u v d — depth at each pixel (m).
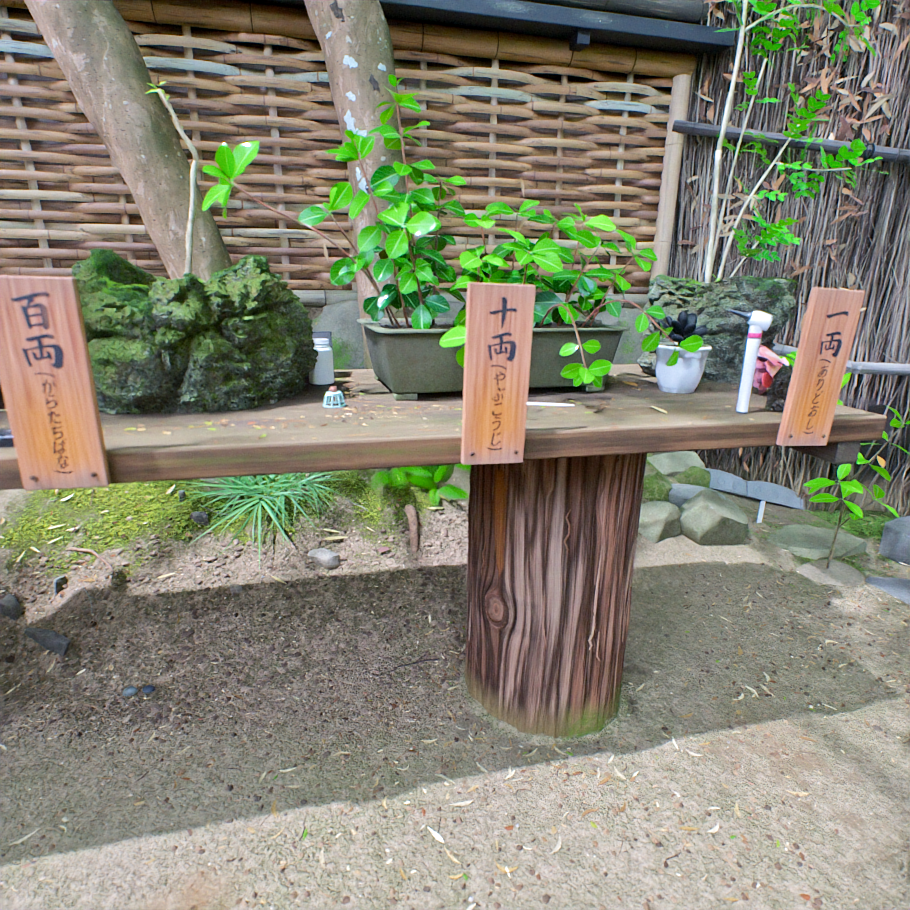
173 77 1.791
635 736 1.162
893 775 1.078
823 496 1.754
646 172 2.272
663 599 1.668
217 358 0.836
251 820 0.968
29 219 1.855
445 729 1.174
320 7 1.554
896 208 1.994
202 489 1.656
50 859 0.898
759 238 1.190
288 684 1.308
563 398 1.023
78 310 0.607
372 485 1.747
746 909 0.843
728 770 1.084
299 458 0.721
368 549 1.600
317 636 1.413
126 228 1.878
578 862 0.907
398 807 0.997
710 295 1.176
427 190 0.947
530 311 0.720
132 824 0.957
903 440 2.267
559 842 0.937
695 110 2.182
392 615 1.483
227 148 0.816
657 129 2.190
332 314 2.016
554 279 1.099
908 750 1.138
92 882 0.865
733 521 1.867
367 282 1.786
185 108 1.822
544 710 1.129
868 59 1.916
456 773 1.066
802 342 0.833
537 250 0.967
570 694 1.118
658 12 2.034
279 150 1.934
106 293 0.815
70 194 1.826
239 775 1.055
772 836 0.955
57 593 1.441
